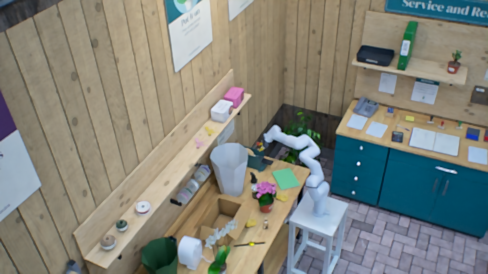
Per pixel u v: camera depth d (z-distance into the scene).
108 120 2.539
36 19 1.938
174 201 3.363
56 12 2.024
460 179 4.139
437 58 4.177
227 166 3.897
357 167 4.598
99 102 2.434
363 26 4.342
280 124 5.431
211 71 3.500
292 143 3.604
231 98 3.665
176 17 2.864
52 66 2.081
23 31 1.897
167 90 3.005
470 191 4.165
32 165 2.110
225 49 3.620
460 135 4.302
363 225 4.687
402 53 4.004
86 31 2.218
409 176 4.374
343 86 4.820
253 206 3.740
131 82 2.638
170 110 3.102
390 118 4.553
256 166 4.054
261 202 3.595
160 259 3.206
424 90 4.409
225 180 3.674
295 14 4.589
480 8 3.772
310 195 3.582
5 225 2.072
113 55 2.440
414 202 4.528
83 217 2.558
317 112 5.165
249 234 3.517
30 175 2.114
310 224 3.696
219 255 3.187
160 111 2.998
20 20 1.867
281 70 4.966
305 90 5.087
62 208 2.383
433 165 4.182
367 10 4.236
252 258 3.344
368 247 4.471
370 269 4.276
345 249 4.464
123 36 2.473
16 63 1.905
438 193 4.336
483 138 4.254
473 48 3.985
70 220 2.464
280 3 4.435
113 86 2.504
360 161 4.536
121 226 2.727
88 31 2.235
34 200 2.191
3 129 1.917
